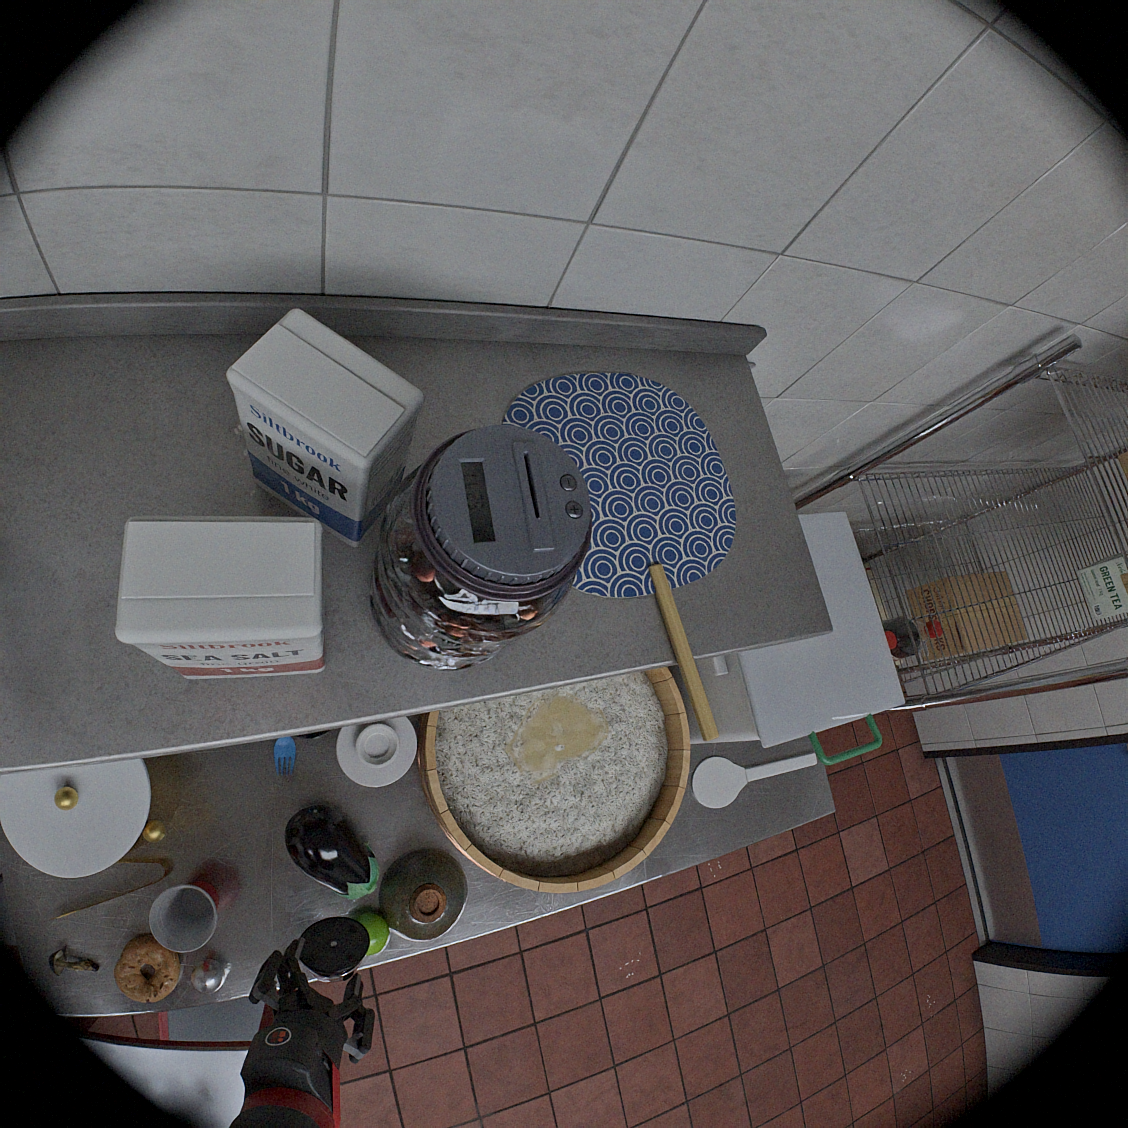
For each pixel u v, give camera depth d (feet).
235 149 1.121
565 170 1.369
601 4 1.001
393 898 2.564
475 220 1.464
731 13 1.051
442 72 1.076
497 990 5.152
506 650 1.573
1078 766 6.188
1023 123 1.383
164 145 1.063
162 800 2.242
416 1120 4.543
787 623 1.929
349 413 1.094
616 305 1.908
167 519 0.936
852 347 2.464
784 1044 5.855
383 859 2.751
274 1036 1.512
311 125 1.118
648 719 3.253
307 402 1.072
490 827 2.794
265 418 1.120
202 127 1.054
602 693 3.198
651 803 3.115
